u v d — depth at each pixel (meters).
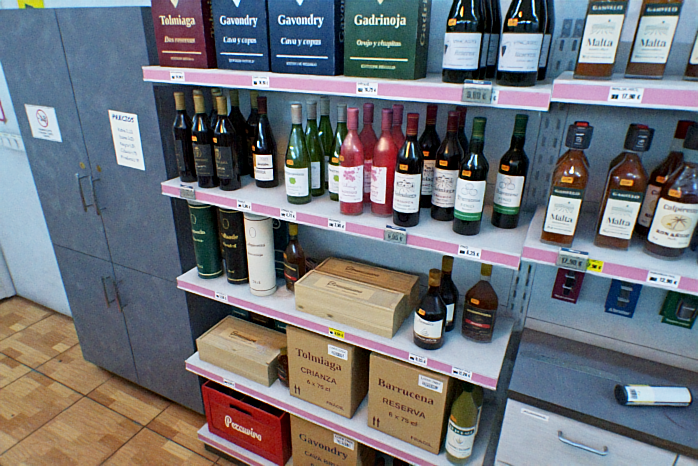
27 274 3.136
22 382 2.500
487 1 1.051
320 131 1.466
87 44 1.642
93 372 2.580
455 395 1.539
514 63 0.969
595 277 1.343
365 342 1.417
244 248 1.635
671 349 1.319
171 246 1.841
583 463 1.223
